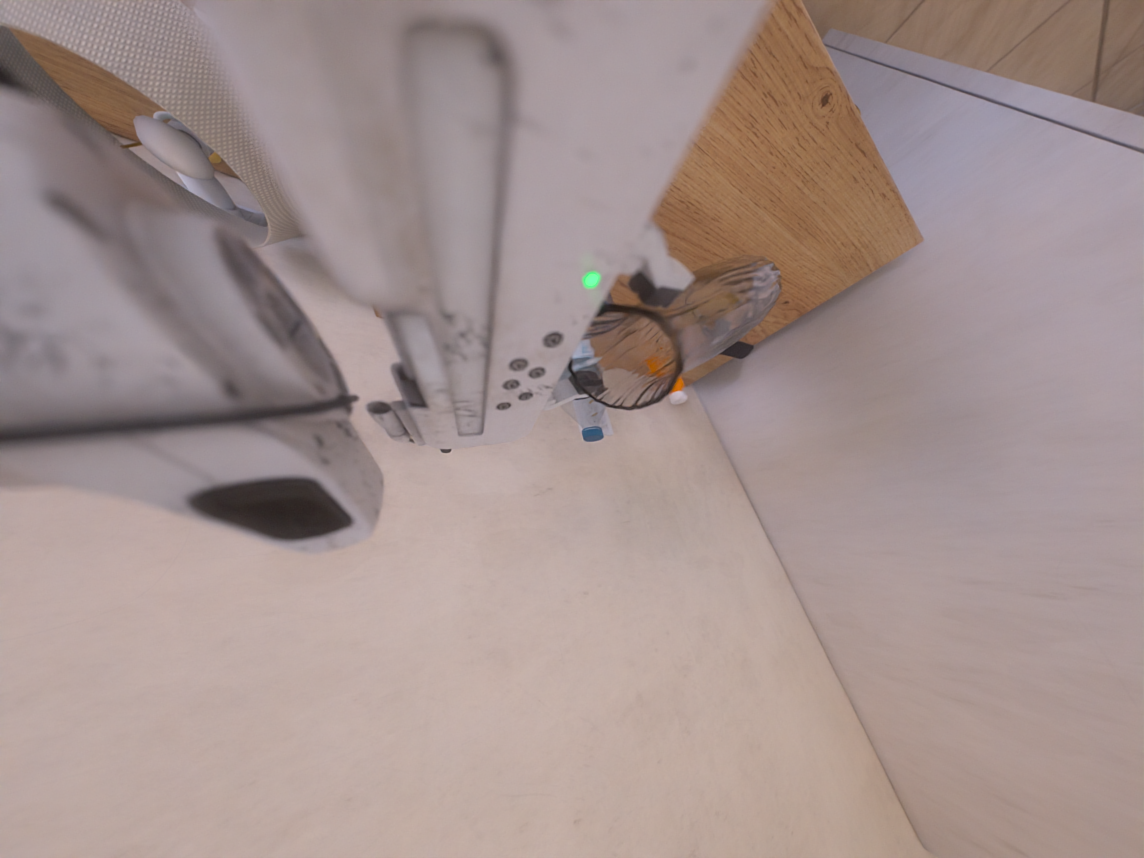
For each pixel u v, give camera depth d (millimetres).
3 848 142
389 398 354
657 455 551
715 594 444
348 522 77
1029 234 324
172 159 241
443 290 61
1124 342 277
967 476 360
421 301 58
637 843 254
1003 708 334
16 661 166
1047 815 309
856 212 324
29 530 190
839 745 411
